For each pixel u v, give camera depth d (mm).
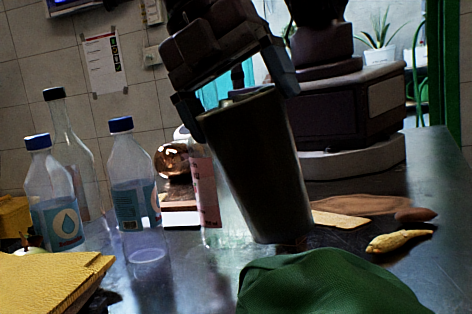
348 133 928
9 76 2959
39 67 2858
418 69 5861
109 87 2711
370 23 5916
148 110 2656
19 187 3166
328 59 949
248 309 507
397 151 958
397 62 971
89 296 465
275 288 489
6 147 3117
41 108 2930
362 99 896
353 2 5926
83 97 2796
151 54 2504
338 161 928
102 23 2628
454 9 2041
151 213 692
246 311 507
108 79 2700
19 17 2821
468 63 2072
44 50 2814
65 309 428
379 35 5685
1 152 3144
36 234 684
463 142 2147
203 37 491
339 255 486
